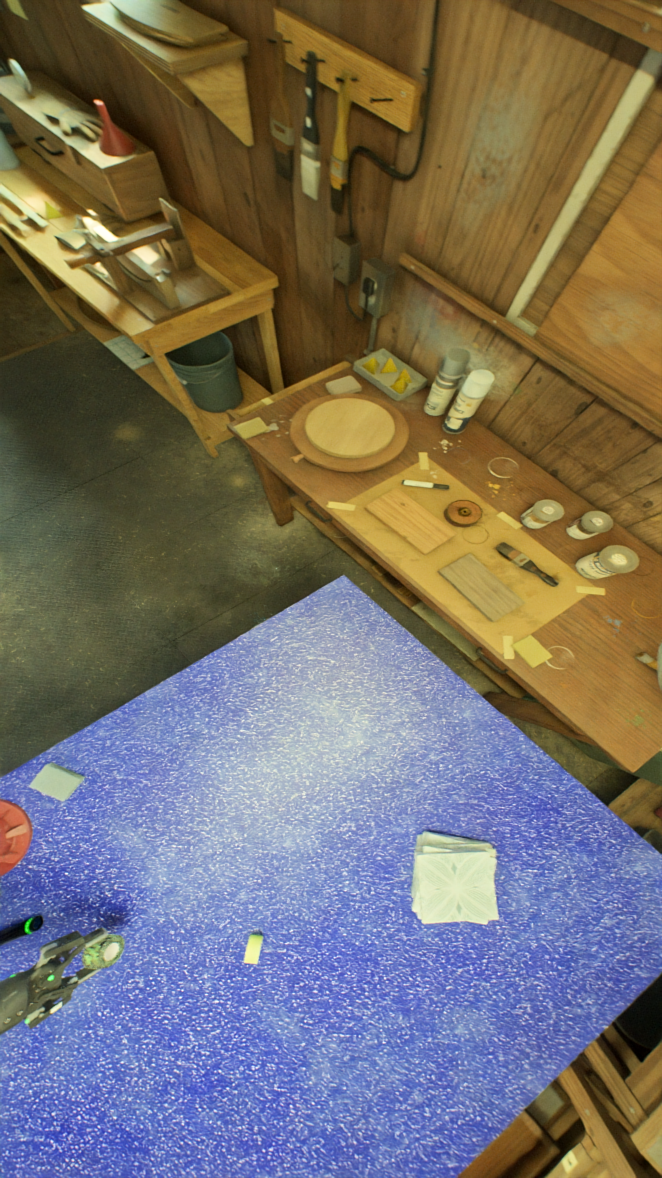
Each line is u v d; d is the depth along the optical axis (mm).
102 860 806
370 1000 752
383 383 1160
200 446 2060
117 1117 692
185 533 1910
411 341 1098
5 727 1625
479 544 1017
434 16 575
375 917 792
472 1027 745
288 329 1496
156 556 1870
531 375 913
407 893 806
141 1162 676
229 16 790
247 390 1937
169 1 801
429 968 770
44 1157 674
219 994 748
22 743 1609
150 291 1221
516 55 553
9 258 2418
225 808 842
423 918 739
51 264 1278
